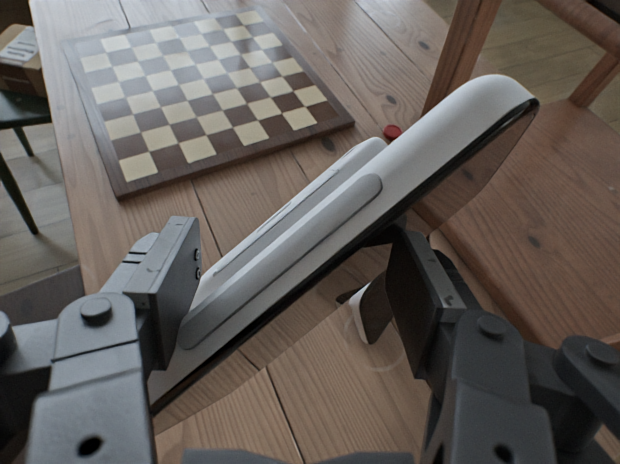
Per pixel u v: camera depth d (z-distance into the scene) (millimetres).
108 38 683
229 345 89
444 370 78
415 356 91
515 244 504
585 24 309
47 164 1462
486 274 481
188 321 93
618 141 638
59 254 1270
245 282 90
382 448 387
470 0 390
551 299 465
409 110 674
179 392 91
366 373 425
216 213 520
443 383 79
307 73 683
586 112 672
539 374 72
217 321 90
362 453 52
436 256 107
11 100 1000
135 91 615
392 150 90
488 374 64
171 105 606
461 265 512
